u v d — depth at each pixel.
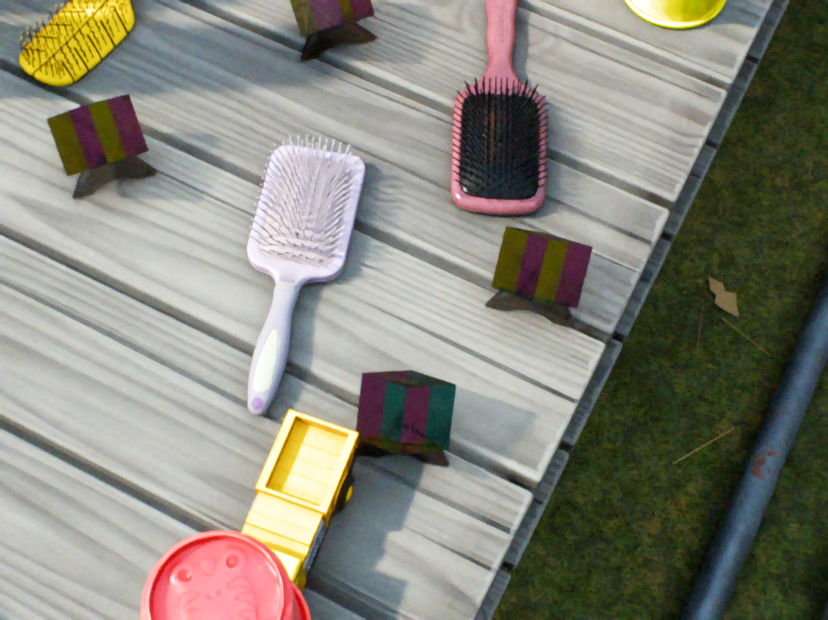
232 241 1.038
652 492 1.510
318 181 1.036
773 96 1.789
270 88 1.110
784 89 1.795
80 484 0.938
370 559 0.915
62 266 1.023
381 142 1.086
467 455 0.971
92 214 1.047
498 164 1.046
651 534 1.485
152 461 0.947
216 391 0.974
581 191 1.067
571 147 1.087
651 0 1.135
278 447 0.901
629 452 1.533
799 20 1.854
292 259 1.013
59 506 0.930
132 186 1.061
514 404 0.975
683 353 1.597
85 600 0.898
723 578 1.407
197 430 0.959
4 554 0.912
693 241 1.674
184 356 0.988
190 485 0.938
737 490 1.463
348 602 1.050
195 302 1.011
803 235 1.682
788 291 1.642
